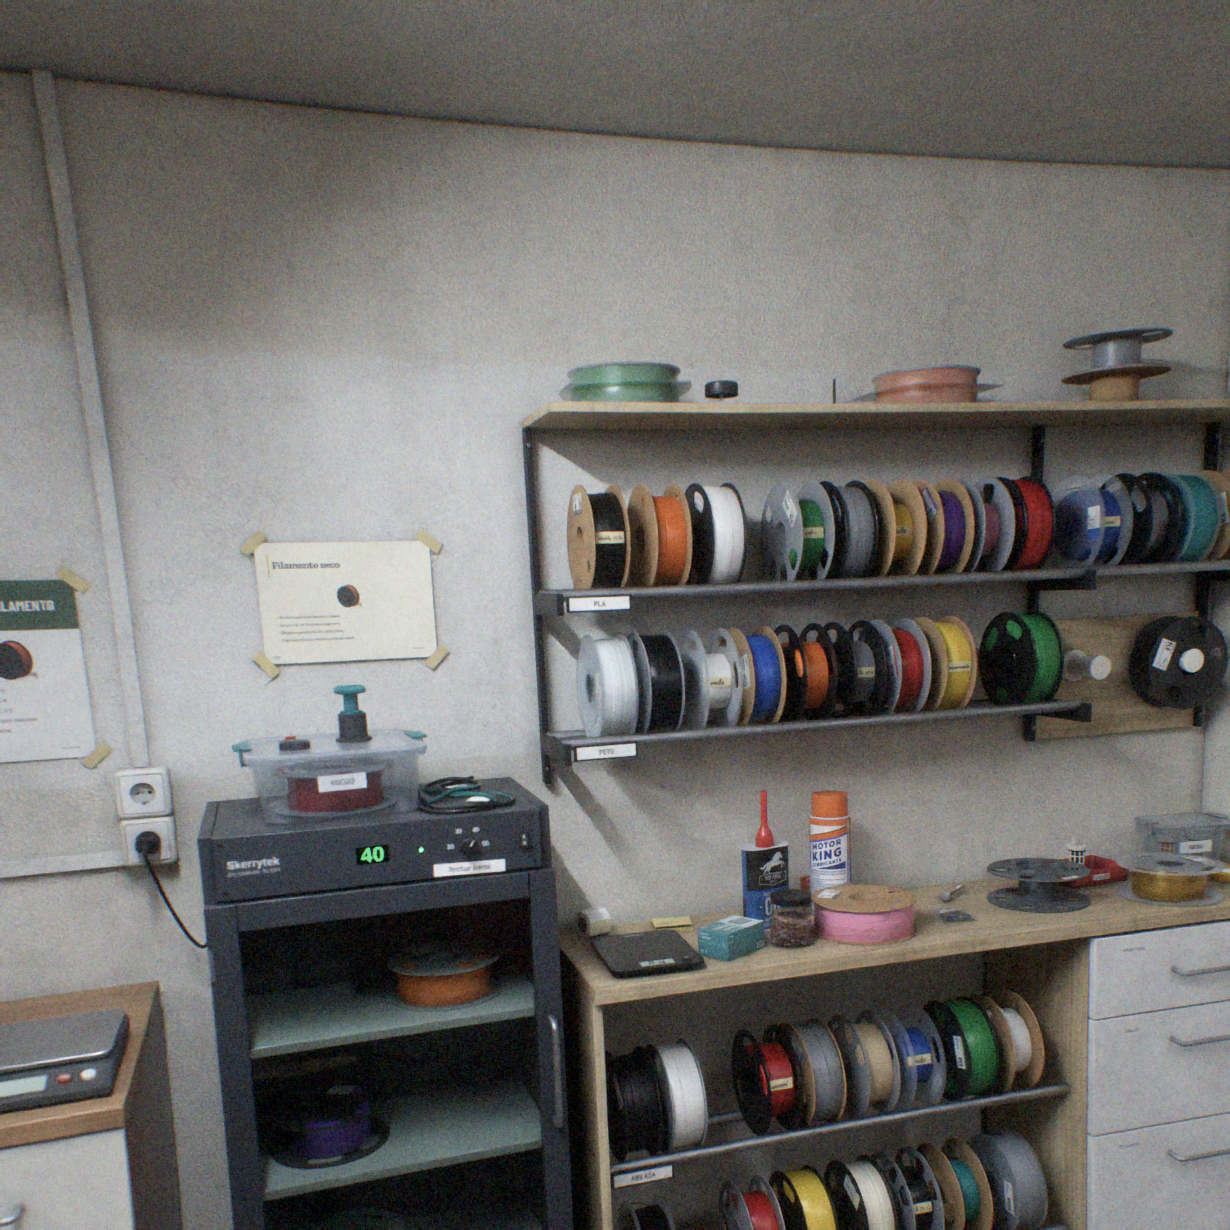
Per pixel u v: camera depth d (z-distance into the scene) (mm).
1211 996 2470
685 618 2413
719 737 2264
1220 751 2803
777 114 2170
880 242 2414
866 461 2479
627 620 2376
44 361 2009
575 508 2196
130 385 2050
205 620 2140
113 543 2064
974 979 2764
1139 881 2512
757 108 2139
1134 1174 2481
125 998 2085
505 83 2000
